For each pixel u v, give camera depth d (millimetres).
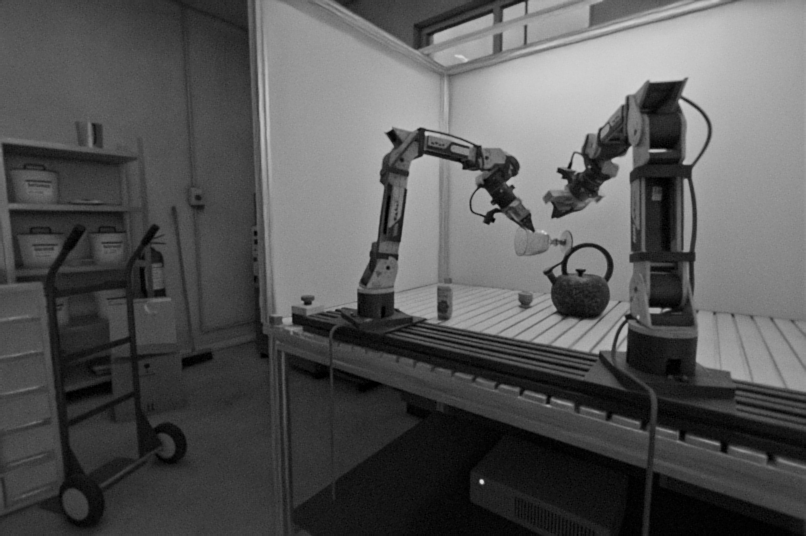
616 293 1461
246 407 2470
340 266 1382
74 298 2760
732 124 1223
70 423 1565
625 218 1422
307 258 1265
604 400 612
